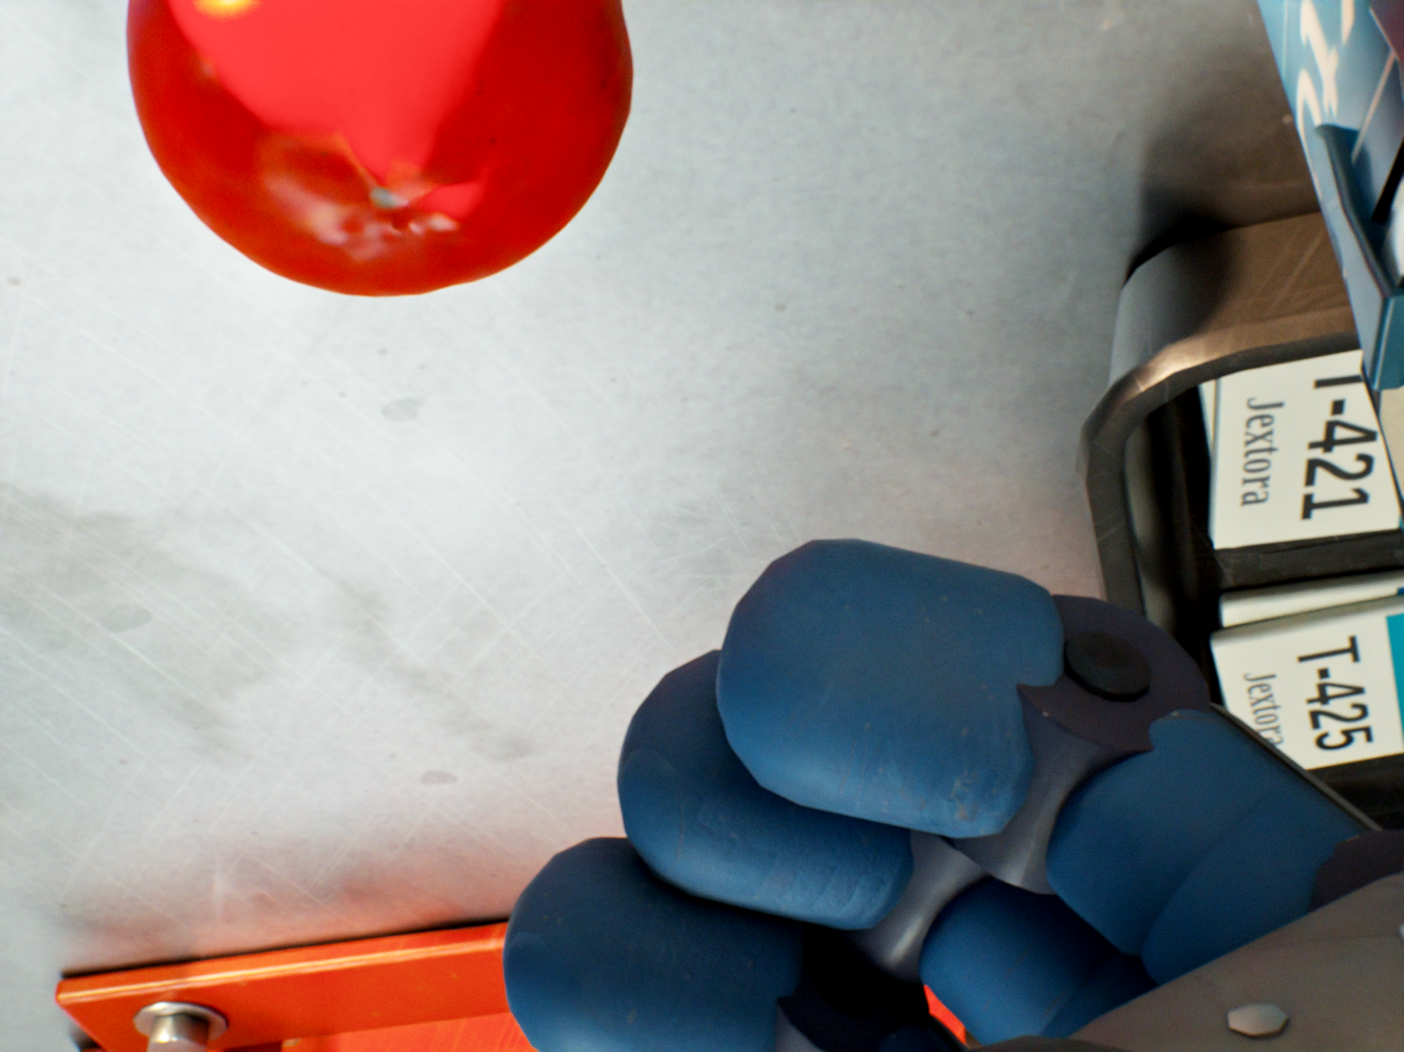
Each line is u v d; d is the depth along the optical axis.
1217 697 0.405
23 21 0.276
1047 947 0.119
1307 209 0.308
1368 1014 0.075
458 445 0.346
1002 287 0.320
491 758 0.424
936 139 0.296
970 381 0.336
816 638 0.109
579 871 0.128
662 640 0.392
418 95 0.224
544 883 0.129
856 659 0.109
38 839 0.445
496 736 0.417
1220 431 0.329
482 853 0.455
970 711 0.109
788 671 0.110
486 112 0.227
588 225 0.307
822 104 0.290
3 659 0.392
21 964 0.490
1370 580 0.371
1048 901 0.120
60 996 0.492
